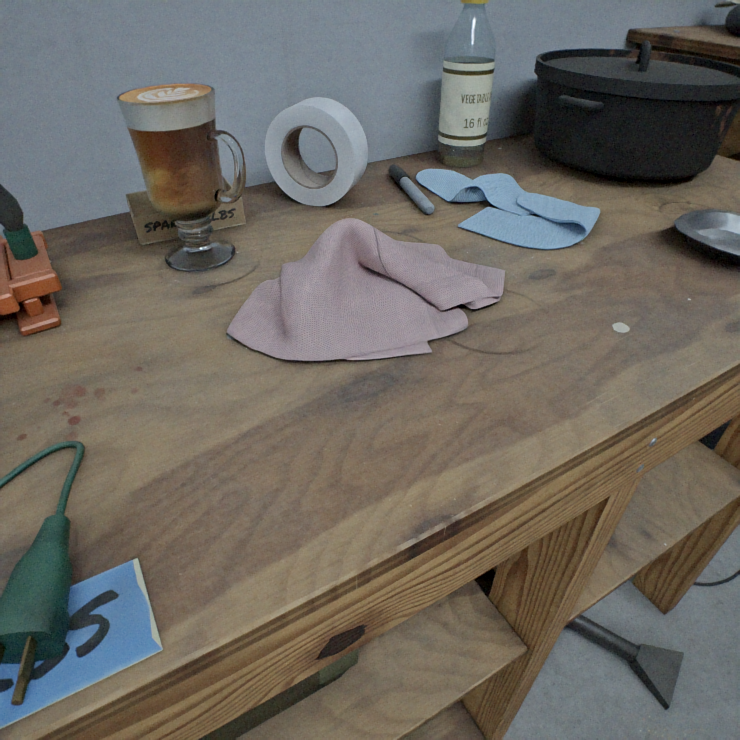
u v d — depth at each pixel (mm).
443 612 656
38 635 201
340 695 582
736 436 814
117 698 205
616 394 341
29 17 455
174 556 253
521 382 352
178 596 237
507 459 299
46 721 196
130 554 254
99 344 391
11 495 282
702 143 592
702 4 863
